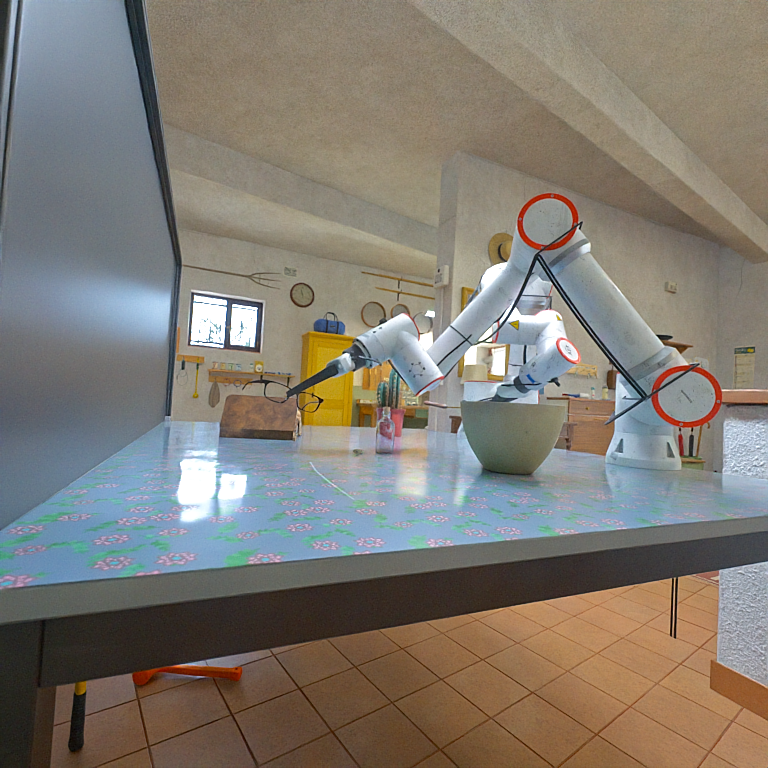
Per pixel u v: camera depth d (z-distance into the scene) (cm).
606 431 411.0
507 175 396.7
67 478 44.1
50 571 23.6
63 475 42.7
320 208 446.3
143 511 36.6
